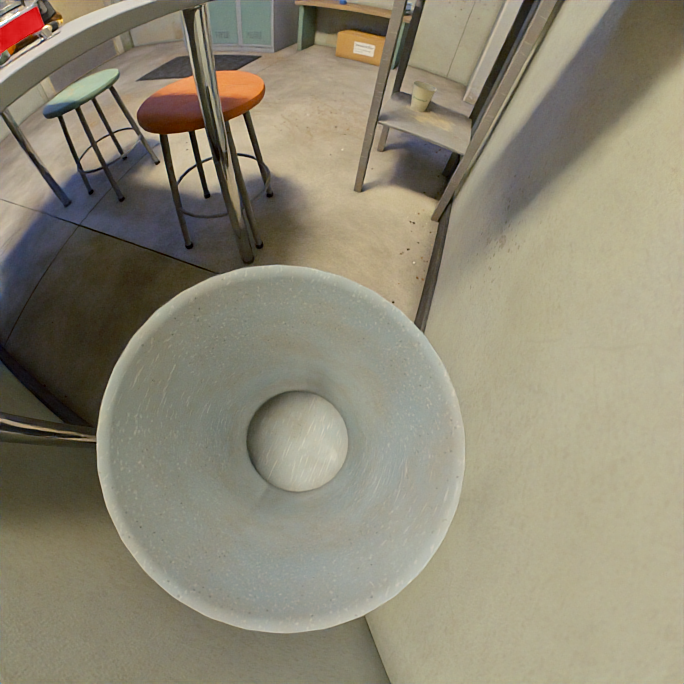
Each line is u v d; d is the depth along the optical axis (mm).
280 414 707
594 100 199
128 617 147
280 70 1421
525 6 402
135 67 1441
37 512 191
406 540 235
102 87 504
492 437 272
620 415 130
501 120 582
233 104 450
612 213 176
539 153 340
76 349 670
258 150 743
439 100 1494
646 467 97
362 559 254
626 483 106
